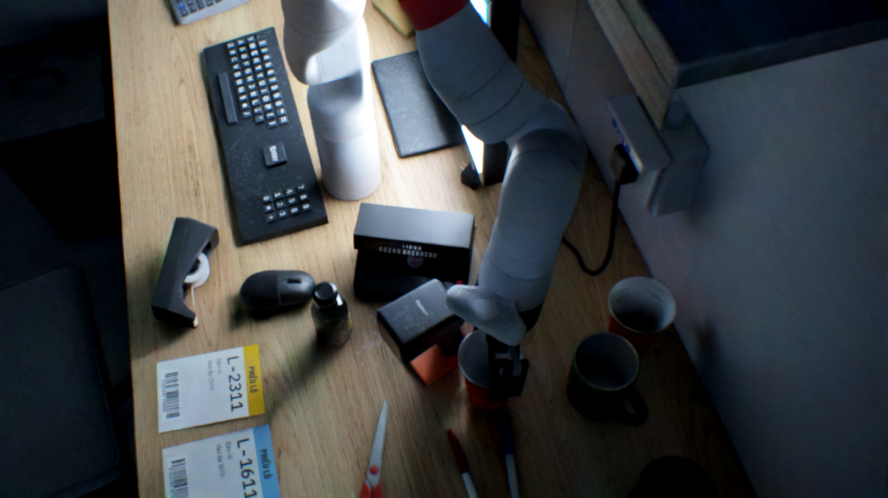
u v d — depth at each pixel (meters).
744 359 0.953
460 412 1.097
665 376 1.088
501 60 0.720
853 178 0.687
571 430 1.065
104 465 1.423
